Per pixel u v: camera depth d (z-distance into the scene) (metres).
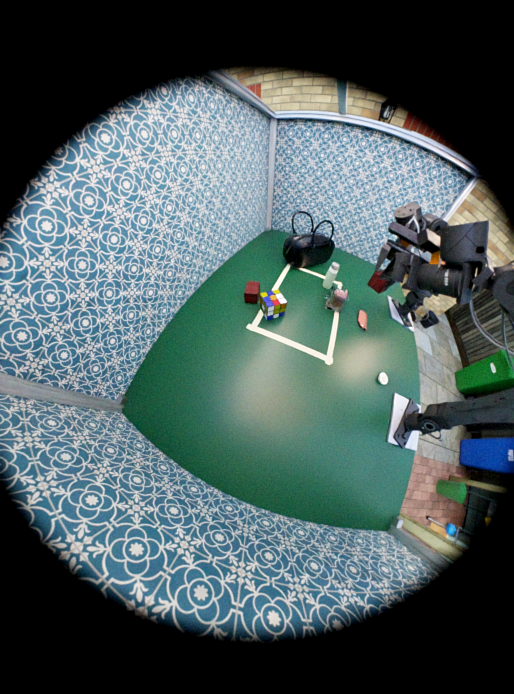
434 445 0.851
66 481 0.068
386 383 0.410
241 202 0.507
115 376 0.342
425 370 1.270
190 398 0.401
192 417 0.378
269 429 0.368
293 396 0.406
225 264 0.670
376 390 0.402
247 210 0.584
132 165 0.113
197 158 0.208
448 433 0.868
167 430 0.357
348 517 0.234
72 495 0.061
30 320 0.090
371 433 0.344
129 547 0.057
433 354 1.368
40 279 0.088
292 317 0.519
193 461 0.324
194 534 0.124
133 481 0.161
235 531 0.163
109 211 0.143
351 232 0.658
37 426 0.081
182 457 0.326
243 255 0.707
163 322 0.488
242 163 0.339
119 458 0.188
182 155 0.173
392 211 0.409
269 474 0.314
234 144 0.245
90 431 0.183
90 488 0.089
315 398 0.401
